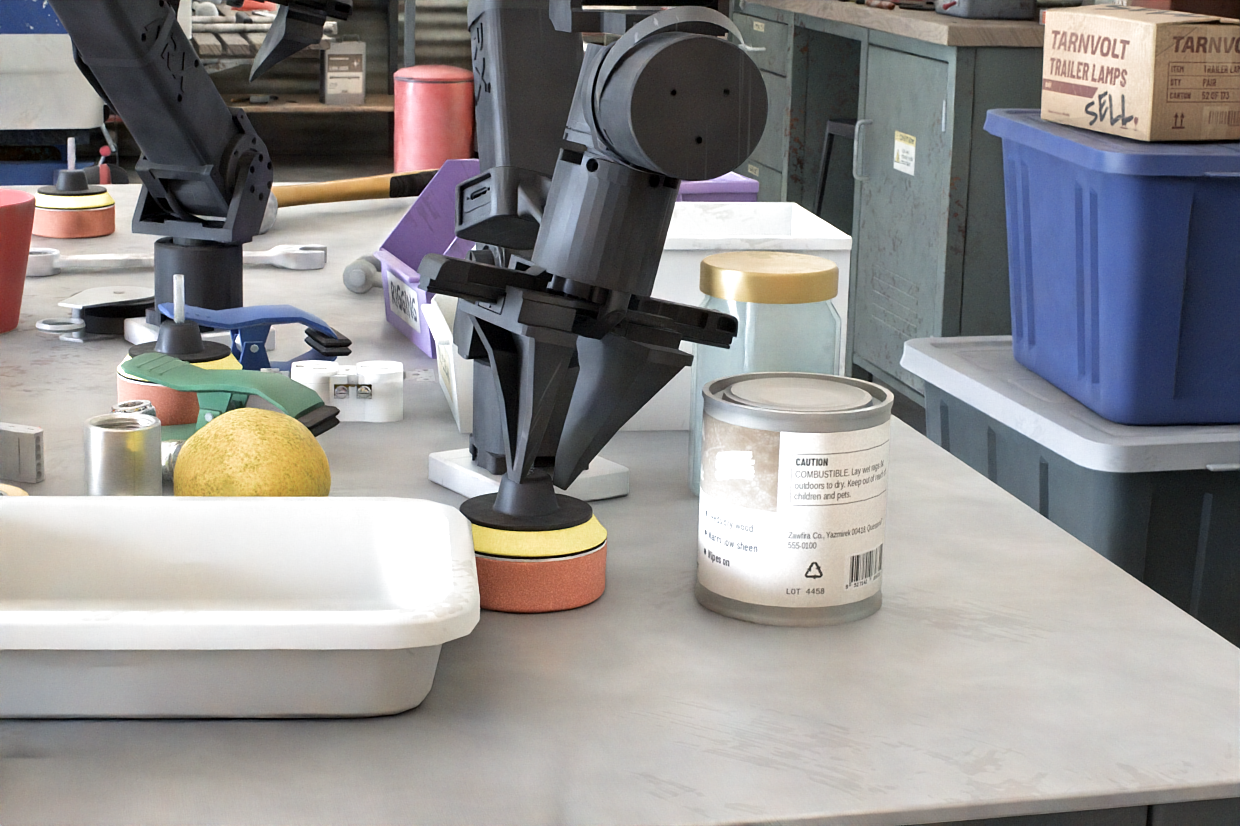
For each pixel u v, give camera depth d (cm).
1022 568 115.0
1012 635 104.8
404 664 91.4
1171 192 334.1
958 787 87.0
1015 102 447.9
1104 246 340.6
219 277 158.1
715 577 106.8
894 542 118.9
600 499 125.4
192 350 140.0
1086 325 354.9
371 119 935.9
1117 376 343.9
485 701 94.7
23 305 174.4
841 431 103.6
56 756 87.3
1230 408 347.1
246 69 919.4
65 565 103.8
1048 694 97.2
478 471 124.1
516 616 105.5
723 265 123.0
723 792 86.0
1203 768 89.4
